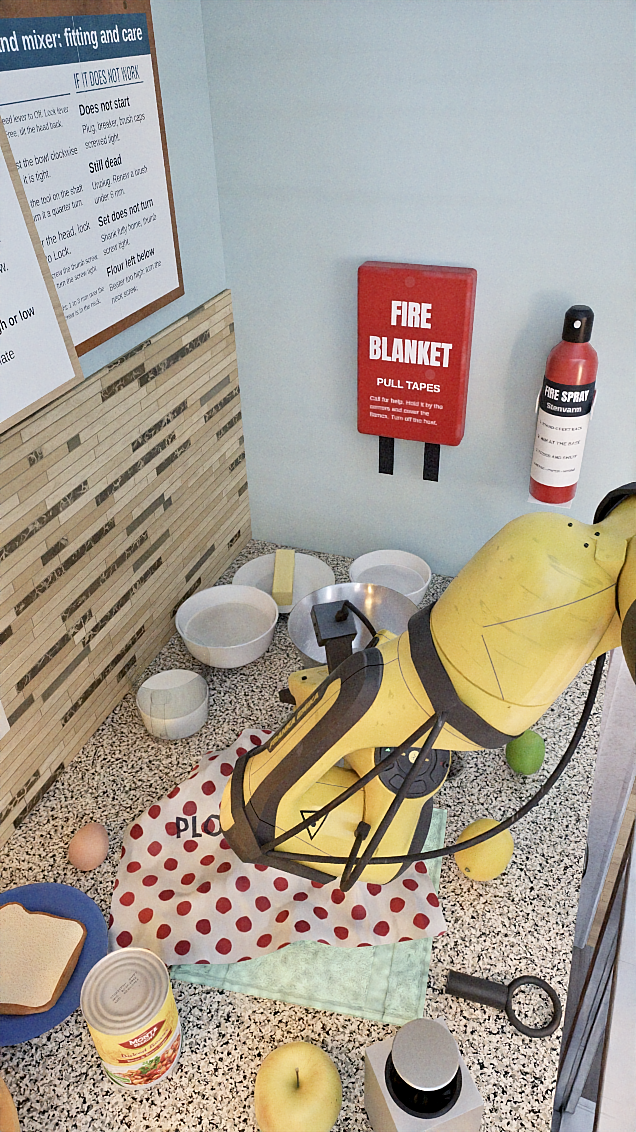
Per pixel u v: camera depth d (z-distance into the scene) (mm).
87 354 939
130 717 1113
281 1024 774
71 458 934
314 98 1039
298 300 1197
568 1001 1680
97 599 1037
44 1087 733
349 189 1085
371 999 787
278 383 1285
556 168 985
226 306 1224
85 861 893
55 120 801
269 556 1397
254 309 1230
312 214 1121
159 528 1154
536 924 851
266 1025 773
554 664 532
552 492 1141
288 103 1053
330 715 617
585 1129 1360
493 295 1094
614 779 1471
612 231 1001
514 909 865
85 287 892
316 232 1132
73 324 884
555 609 509
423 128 1013
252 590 1232
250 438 1362
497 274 1077
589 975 1165
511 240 1048
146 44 915
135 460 1062
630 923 880
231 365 1274
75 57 811
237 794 697
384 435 1224
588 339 1034
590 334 1033
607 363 1089
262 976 808
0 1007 775
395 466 1292
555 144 972
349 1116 708
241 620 1193
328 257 1146
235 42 1036
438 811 967
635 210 980
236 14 1018
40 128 784
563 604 507
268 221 1148
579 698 1122
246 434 1361
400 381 1166
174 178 1042
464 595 551
